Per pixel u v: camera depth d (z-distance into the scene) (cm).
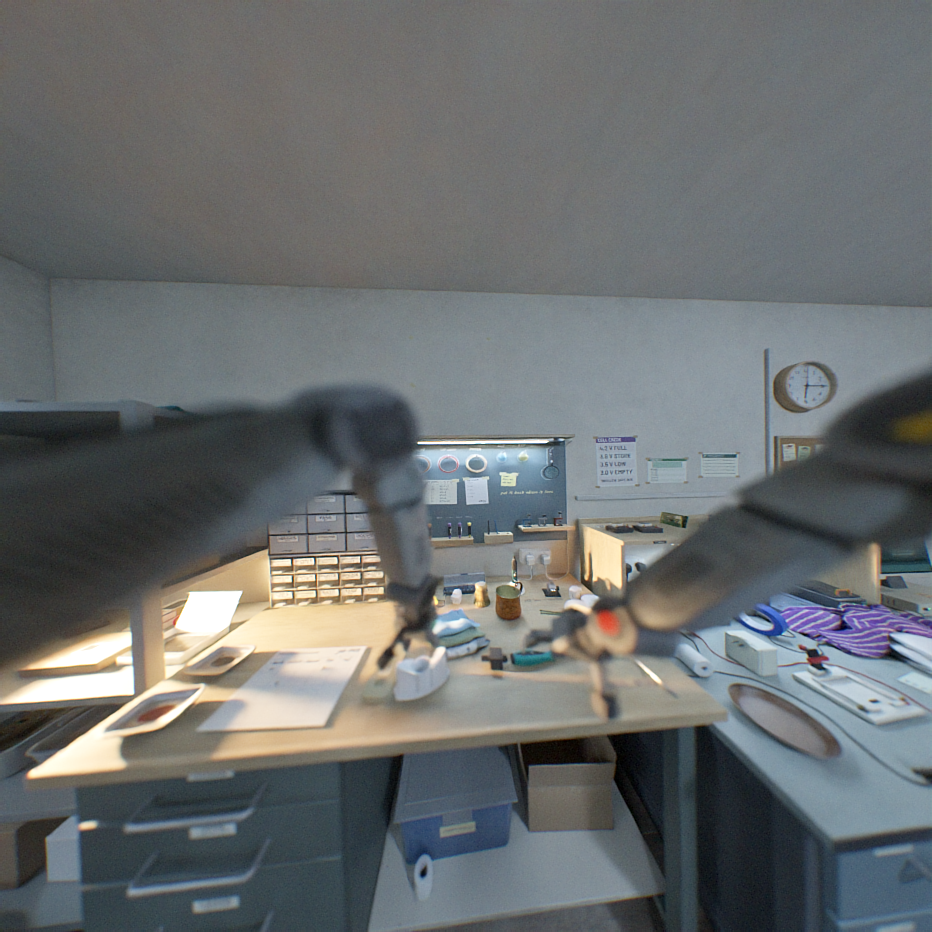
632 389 103.4
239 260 81.9
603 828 62.9
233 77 44.5
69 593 9.0
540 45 41.8
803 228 74.7
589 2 38.1
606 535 81.5
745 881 46.2
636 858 58.3
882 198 66.8
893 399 14.3
